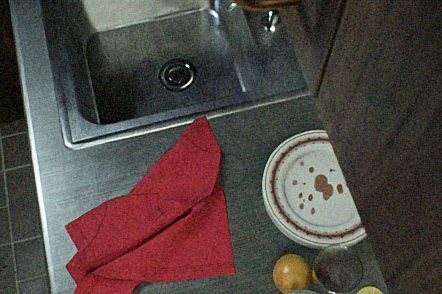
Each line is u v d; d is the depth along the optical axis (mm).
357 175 305
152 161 1017
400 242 269
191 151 1017
